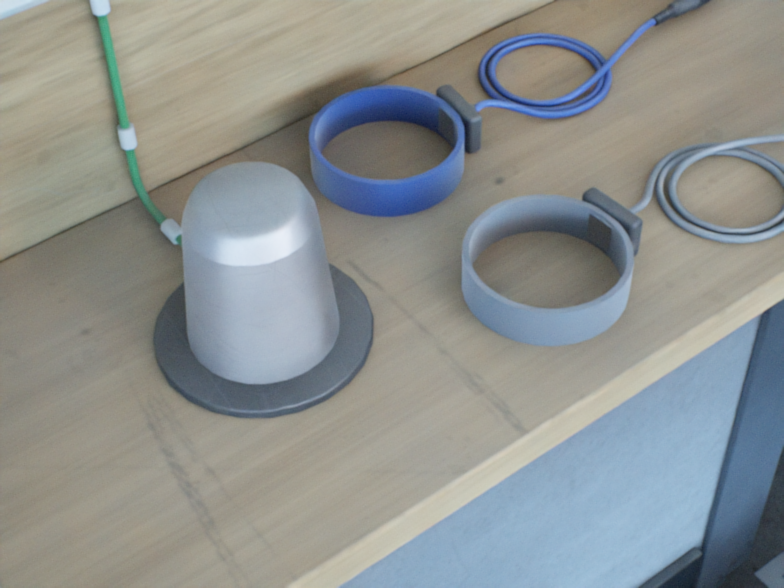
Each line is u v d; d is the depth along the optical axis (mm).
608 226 535
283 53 580
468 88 623
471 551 1022
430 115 597
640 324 520
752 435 1223
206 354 497
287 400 492
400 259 547
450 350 512
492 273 540
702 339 526
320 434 486
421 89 623
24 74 505
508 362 508
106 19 506
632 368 505
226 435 486
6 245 548
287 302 476
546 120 606
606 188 574
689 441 1161
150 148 565
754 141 585
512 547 1064
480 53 641
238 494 468
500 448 480
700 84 622
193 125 572
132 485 471
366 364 508
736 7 664
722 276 537
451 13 631
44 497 468
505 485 992
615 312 516
